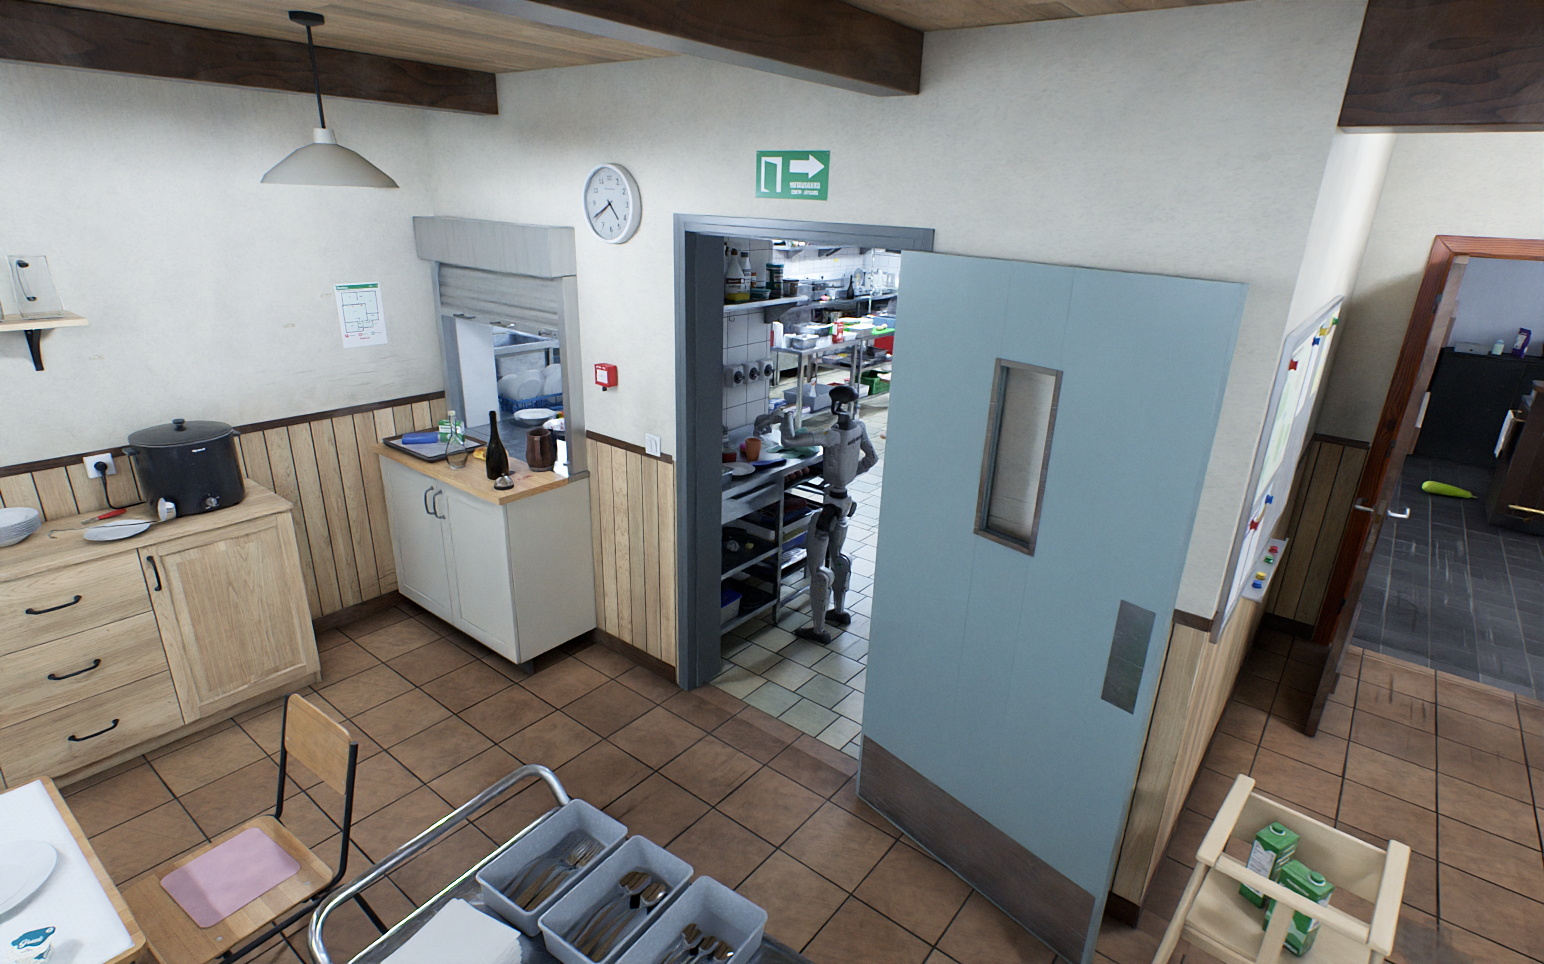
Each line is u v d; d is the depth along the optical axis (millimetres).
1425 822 3009
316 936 1372
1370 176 2858
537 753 3195
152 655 3024
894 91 2201
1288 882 1833
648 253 3083
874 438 7558
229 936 1876
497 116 3431
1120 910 2531
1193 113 1871
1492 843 2920
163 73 2514
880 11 1987
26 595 2686
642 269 3126
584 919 1485
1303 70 1727
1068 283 1953
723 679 3726
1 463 2890
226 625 3206
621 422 3443
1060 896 2356
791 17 1774
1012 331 2101
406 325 3947
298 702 2161
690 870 1533
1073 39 1986
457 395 4196
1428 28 1590
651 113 2894
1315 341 2377
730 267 3814
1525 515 5850
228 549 3145
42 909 1604
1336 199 2095
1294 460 3065
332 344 3693
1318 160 1750
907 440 2463
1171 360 1800
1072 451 2036
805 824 2885
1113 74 1952
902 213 2388
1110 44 1939
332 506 3872
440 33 2506
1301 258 1814
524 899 1524
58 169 2823
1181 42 1850
